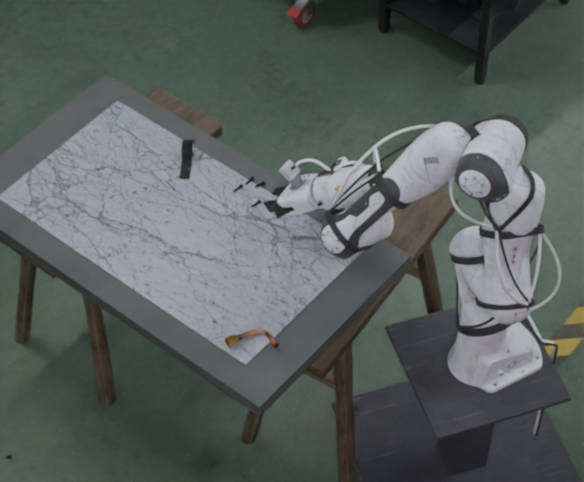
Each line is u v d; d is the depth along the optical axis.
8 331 4.201
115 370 4.118
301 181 3.513
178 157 3.763
